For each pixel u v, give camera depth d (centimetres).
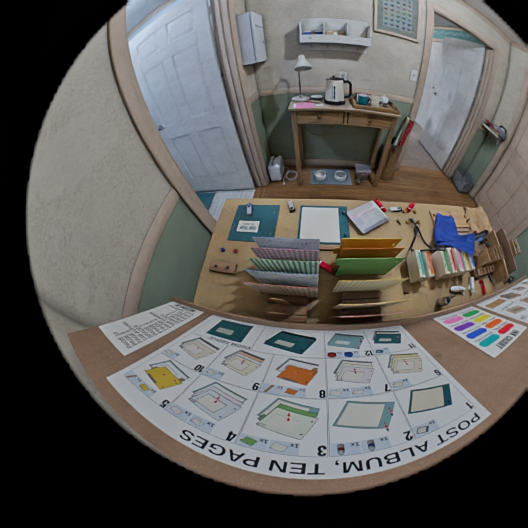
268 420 8.1
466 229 53.0
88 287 15.0
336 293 45.6
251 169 165.3
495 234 41.7
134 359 8.9
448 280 43.4
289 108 114.4
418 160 209.6
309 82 122.2
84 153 13.9
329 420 8.4
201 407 7.3
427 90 222.2
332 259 51.8
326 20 70.6
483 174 137.7
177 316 26.1
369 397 11.2
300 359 20.3
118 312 23.6
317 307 43.6
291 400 11.6
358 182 183.1
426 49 71.5
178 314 27.1
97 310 15.7
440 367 12.5
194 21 40.3
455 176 176.3
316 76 117.0
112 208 27.2
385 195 171.2
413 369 14.4
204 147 135.2
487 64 49.3
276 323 30.8
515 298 18.3
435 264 44.6
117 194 28.8
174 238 56.4
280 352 21.9
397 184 180.6
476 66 66.1
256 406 9.9
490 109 89.3
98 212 21.9
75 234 13.3
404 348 20.2
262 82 121.9
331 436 6.1
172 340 17.8
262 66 108.5
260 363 18.4
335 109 112.2
